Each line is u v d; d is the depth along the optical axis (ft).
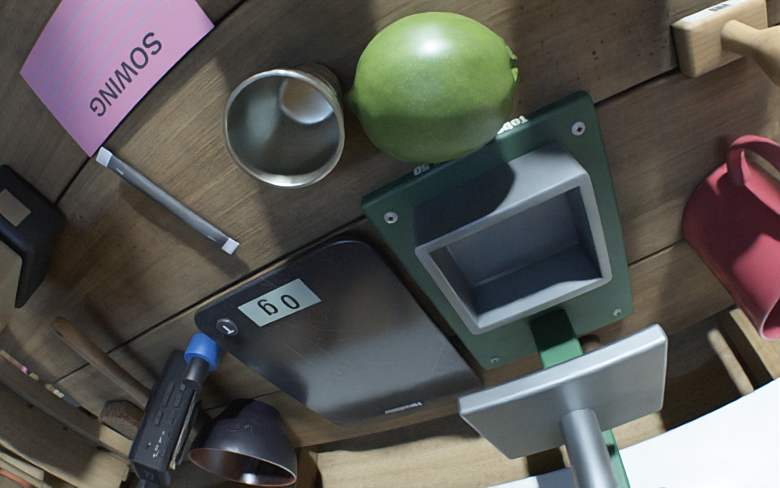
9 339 1.126
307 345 0.913
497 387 0.374
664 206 0.715
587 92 0.573
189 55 0.532
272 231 0.763
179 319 0.956
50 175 0.657
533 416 0.383
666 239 0.774
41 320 1.011
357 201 0.718
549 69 0.552
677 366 1.057
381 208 0.681
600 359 0.331
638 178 0.674
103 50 0.501
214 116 0.603
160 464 0.780
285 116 0.588
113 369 0.963
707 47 0.450
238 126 0.464
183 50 0.518
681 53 0.485
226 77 0.560
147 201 0.711
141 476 0.837
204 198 0.709
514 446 0.441
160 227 0.754
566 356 0.760
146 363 1.122
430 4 0.496
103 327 1.005
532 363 1.076
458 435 1.351
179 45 0.513
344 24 0.515
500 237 0.710
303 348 0.921
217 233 0.745
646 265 0.826
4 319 0.658
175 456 0.823
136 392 1.034
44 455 1.348
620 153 0.642
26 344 1.133
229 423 1.073
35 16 0.443
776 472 0.568
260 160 0.498
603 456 0.328
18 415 1.317
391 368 0.974
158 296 0.898
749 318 0.542
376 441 1.518
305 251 0.797
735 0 0.411
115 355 1.107
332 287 0.781
